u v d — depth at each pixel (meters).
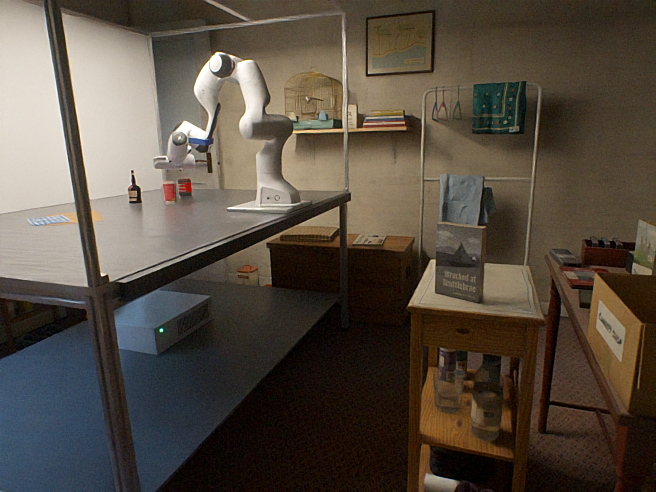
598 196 2.653
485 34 2.660
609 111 2.537
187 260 1.142
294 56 3.087
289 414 1.898
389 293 2.753
